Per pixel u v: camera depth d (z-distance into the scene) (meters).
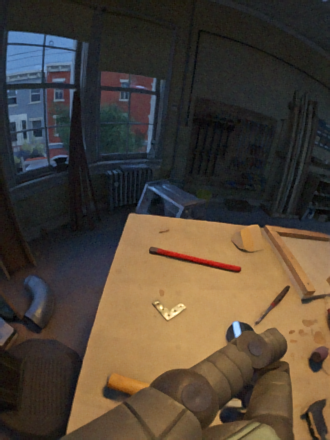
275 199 2.792
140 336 0.337
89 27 1.099
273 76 1.885
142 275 0.483
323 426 0.128
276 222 2.688
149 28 1.380
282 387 0.052
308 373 0.248
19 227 1.232
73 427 0.161
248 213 2.829
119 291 0.429
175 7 1.315
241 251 0.615
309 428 0.143
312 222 2.907
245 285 0.481
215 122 2.227
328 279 0.467
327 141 2.457
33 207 1.615
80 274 1.454
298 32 1.367
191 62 1.799
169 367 0.285
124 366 0.277
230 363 0.059
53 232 1.874
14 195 1.369
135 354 0.302
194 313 0.397
